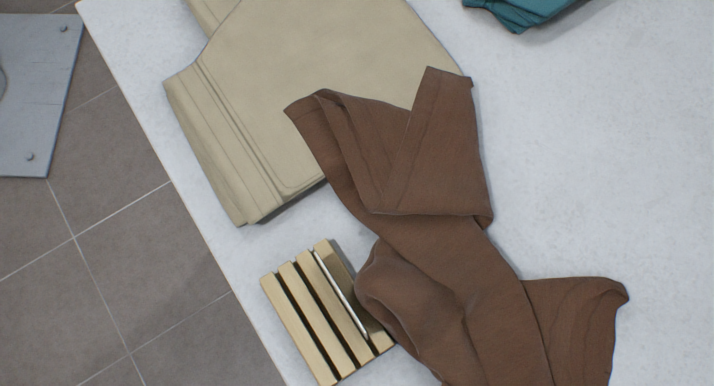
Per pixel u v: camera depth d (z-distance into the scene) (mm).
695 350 561
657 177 621
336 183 610
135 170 1517
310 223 617
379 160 606
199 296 1403
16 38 1652
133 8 716
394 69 641
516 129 645
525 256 598
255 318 586
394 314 544
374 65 644
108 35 704
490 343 554
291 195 600
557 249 599
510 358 545
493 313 561
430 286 555
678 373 555
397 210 575
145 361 1357
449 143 601
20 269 1440
